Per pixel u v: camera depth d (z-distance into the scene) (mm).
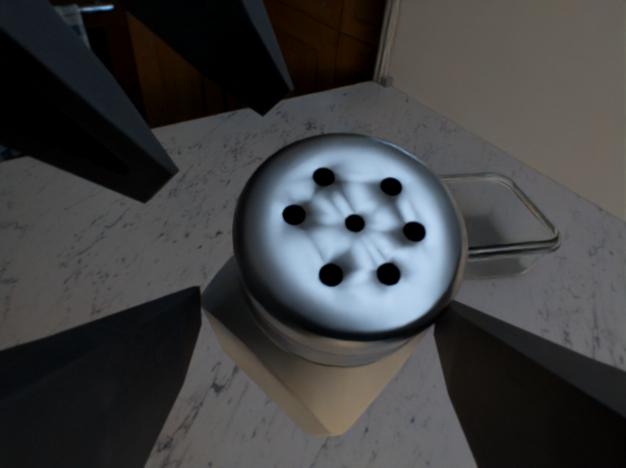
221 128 692
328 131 714
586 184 623
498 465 71
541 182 655
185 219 525
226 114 727
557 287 494
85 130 58
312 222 70
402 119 769
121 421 68
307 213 71
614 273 520
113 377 65
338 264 67
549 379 59
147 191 66
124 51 1285
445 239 71
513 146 697
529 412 63
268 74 89
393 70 854
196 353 393
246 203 70
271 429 348
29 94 61
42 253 465
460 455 346
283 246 68
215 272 466
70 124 63
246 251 67
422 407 373
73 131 63
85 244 480
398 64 839
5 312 407
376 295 66
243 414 355
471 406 80
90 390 59
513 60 650
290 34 1276
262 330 80
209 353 394
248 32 86
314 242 69
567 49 584
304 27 1214
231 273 96
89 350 59
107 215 518
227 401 362
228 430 345
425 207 73
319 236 69
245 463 328
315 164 75
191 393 365
